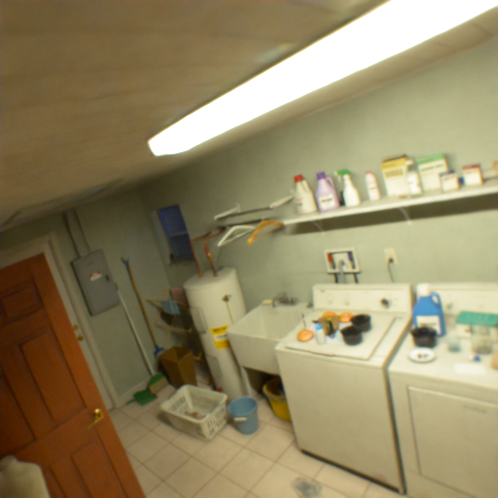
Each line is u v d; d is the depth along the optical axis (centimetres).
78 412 190.4
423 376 136.1
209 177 312.3
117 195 396.0
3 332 170.7
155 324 403.6
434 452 140.8
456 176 161.1
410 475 154.6
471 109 146.9
